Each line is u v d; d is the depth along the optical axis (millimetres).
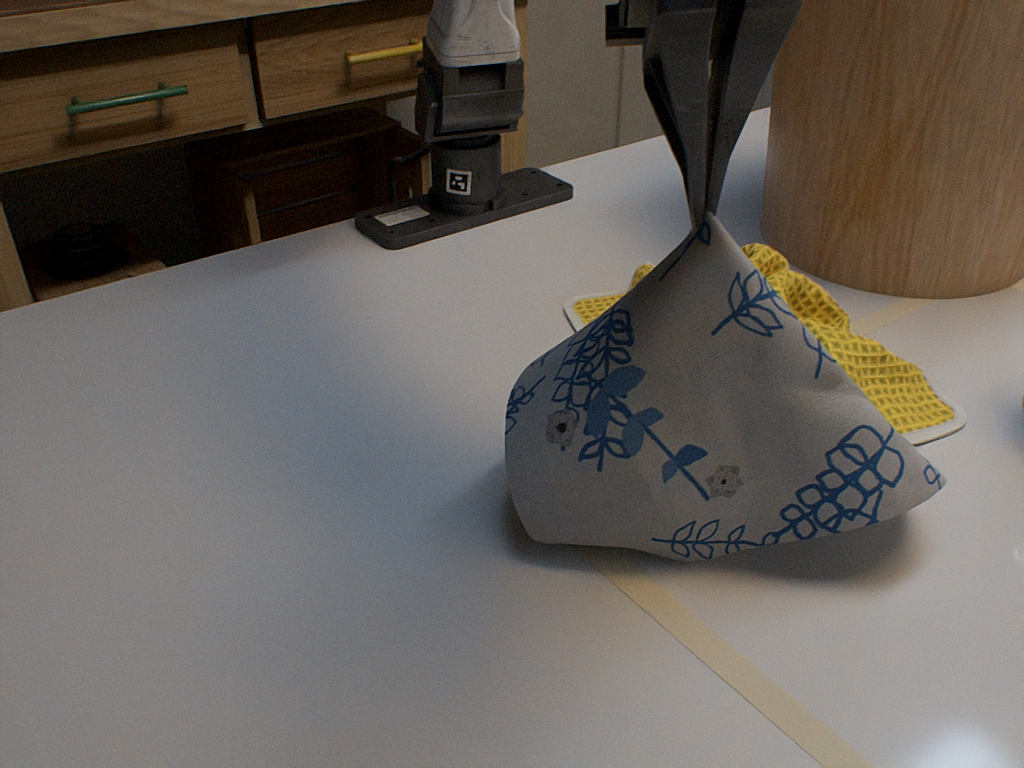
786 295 600
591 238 800
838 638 433
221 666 421
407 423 576
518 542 487
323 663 422
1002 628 437
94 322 682
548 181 882
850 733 390
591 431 445
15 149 1158
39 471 538
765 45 357
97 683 413
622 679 414
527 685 411
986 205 660
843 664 420
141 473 536
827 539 488
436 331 669
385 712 400
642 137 2318
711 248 417
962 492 519
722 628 438
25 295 1257
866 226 690
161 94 1190
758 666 420
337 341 658
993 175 646
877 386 570
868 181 671
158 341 659
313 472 536
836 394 428
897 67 621
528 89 2075
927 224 671
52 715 399
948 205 660
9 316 690
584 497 450
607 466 443
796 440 432
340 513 507
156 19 1154
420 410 587
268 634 436
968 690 408
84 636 436
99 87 1183
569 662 422
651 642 431
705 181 427
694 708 401
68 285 1482
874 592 457
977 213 664
